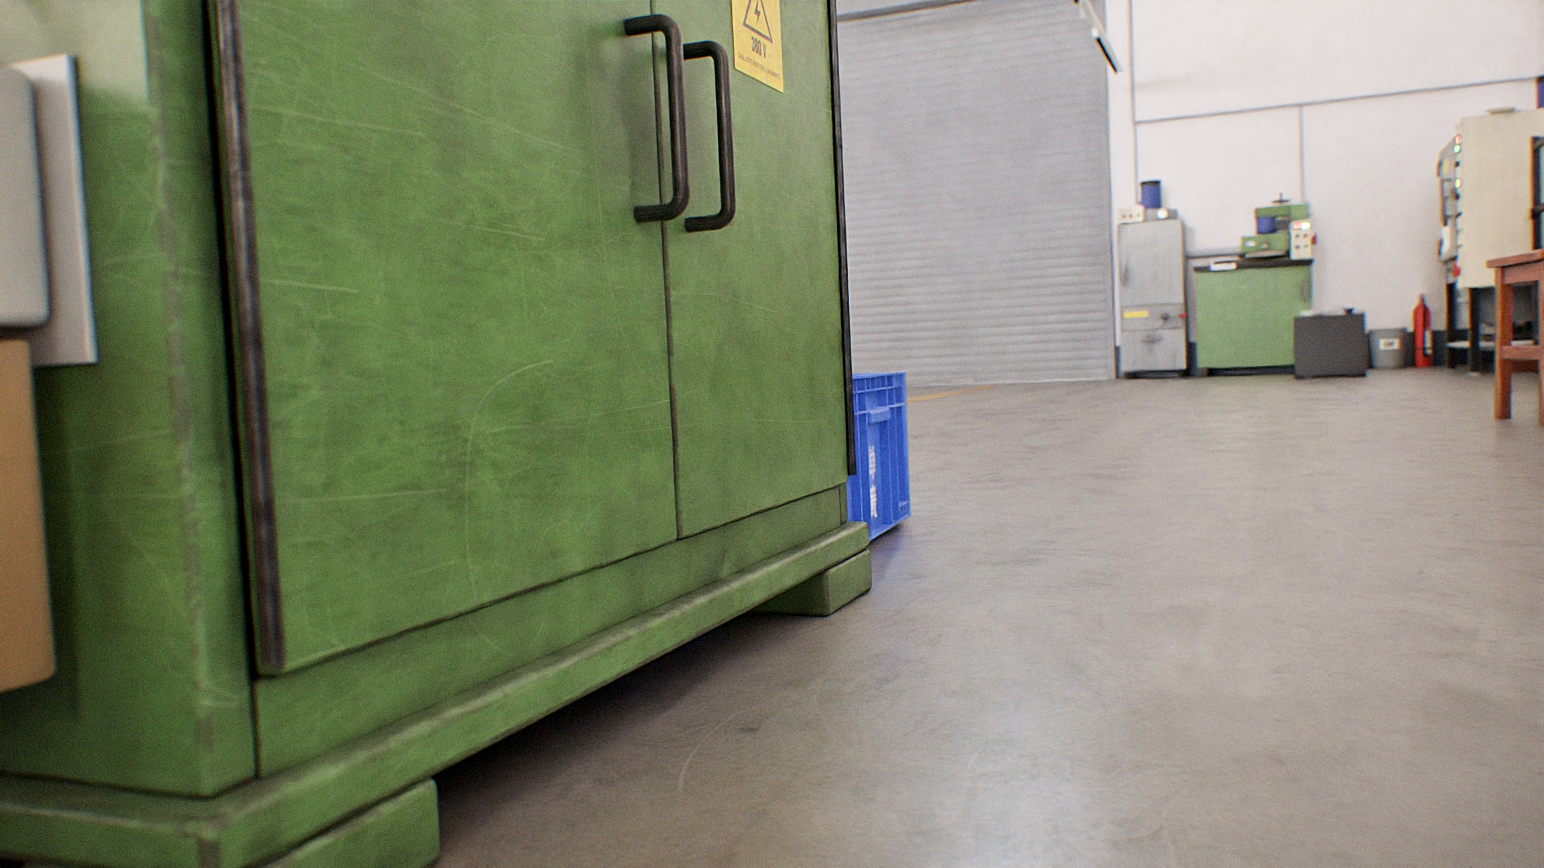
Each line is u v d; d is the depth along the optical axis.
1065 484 2.268
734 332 1.006
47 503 0.538
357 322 0.588
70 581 0.536
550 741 0.830
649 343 0.867
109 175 0.511
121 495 0.521
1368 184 9.187
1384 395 5.050
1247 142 9.481
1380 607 1.121
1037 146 10.047
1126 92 9.791
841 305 1.264
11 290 0.501
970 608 1.201
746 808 0.688
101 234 0.515
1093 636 1.060
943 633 1.098
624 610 0.849
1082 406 5.324
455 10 0.665
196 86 0.517
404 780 0.603
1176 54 9.630
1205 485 2.148
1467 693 0.842
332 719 0.583
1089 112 9.874
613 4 0.829
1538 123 6.714
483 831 0.672
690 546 0.948
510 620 0.721
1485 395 4.684
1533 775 0.682
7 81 0.501
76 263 0.516
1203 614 1.126
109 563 0.527
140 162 0.504
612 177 0.823
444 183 0.653
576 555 0.769
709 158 0.968
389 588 0.605
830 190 1.239
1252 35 9.415
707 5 0.971
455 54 0.665
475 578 0.671
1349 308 7.514
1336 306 9.156
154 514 0.515
